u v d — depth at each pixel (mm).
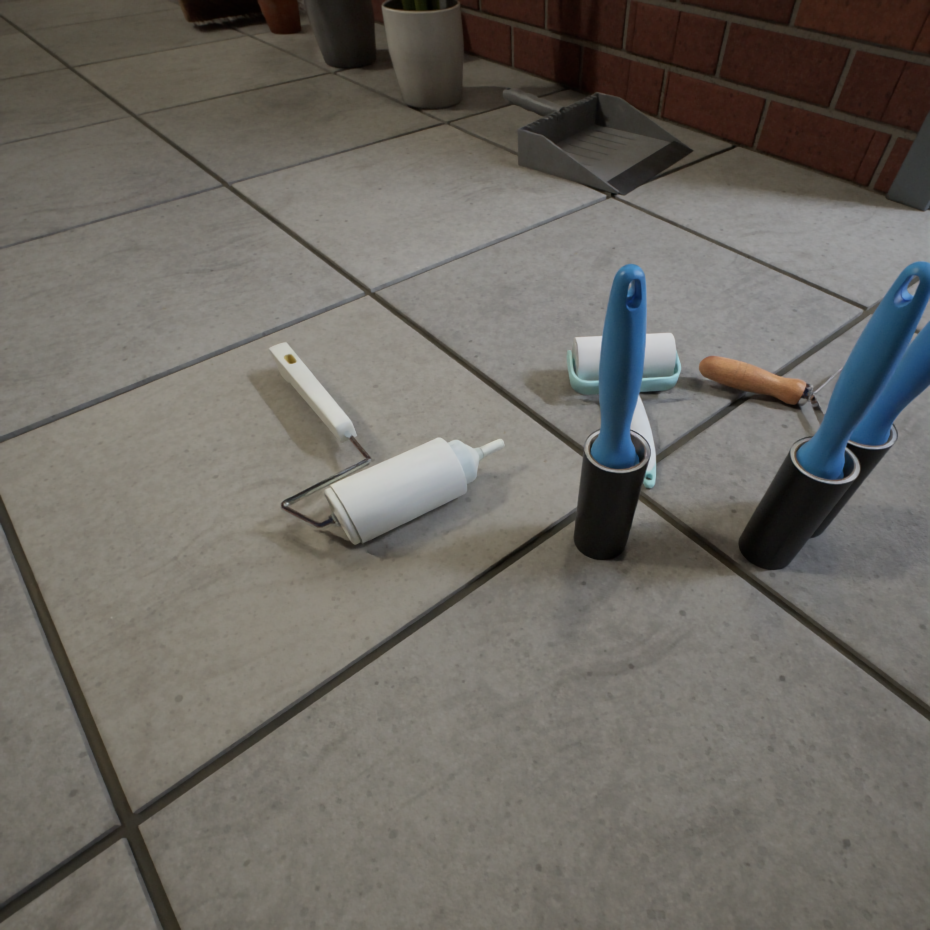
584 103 906
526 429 507
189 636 383
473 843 308
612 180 819
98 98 1064
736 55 841
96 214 768
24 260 692
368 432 505
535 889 295
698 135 947
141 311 623
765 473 475
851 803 320
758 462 483
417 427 509
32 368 561
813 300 637
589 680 364
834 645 386
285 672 367
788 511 362
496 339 591
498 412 521
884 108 745
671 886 296
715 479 471
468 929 284
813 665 371
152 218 761
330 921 286
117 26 1396
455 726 346
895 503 455
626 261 691
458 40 960
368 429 507
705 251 706
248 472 475
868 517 446
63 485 467
